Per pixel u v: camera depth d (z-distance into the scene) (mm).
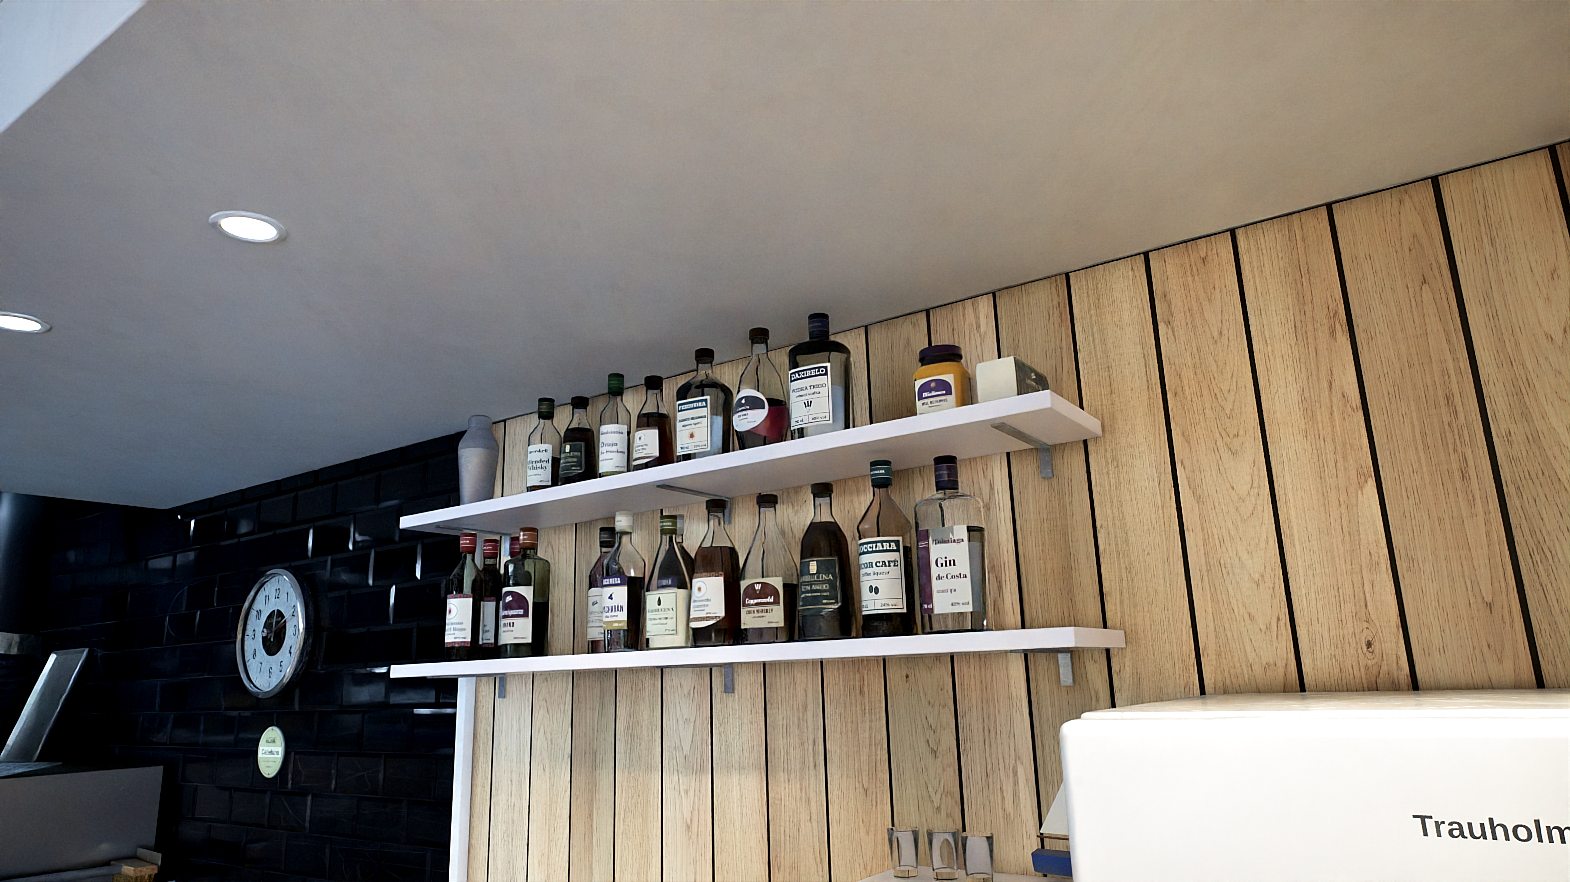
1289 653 1265
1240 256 1389
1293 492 1295
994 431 1400
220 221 1278
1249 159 1211
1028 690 1455
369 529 2522
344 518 2601
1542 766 636
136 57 950
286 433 2338
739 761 1729
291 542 2732
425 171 1176
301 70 978
